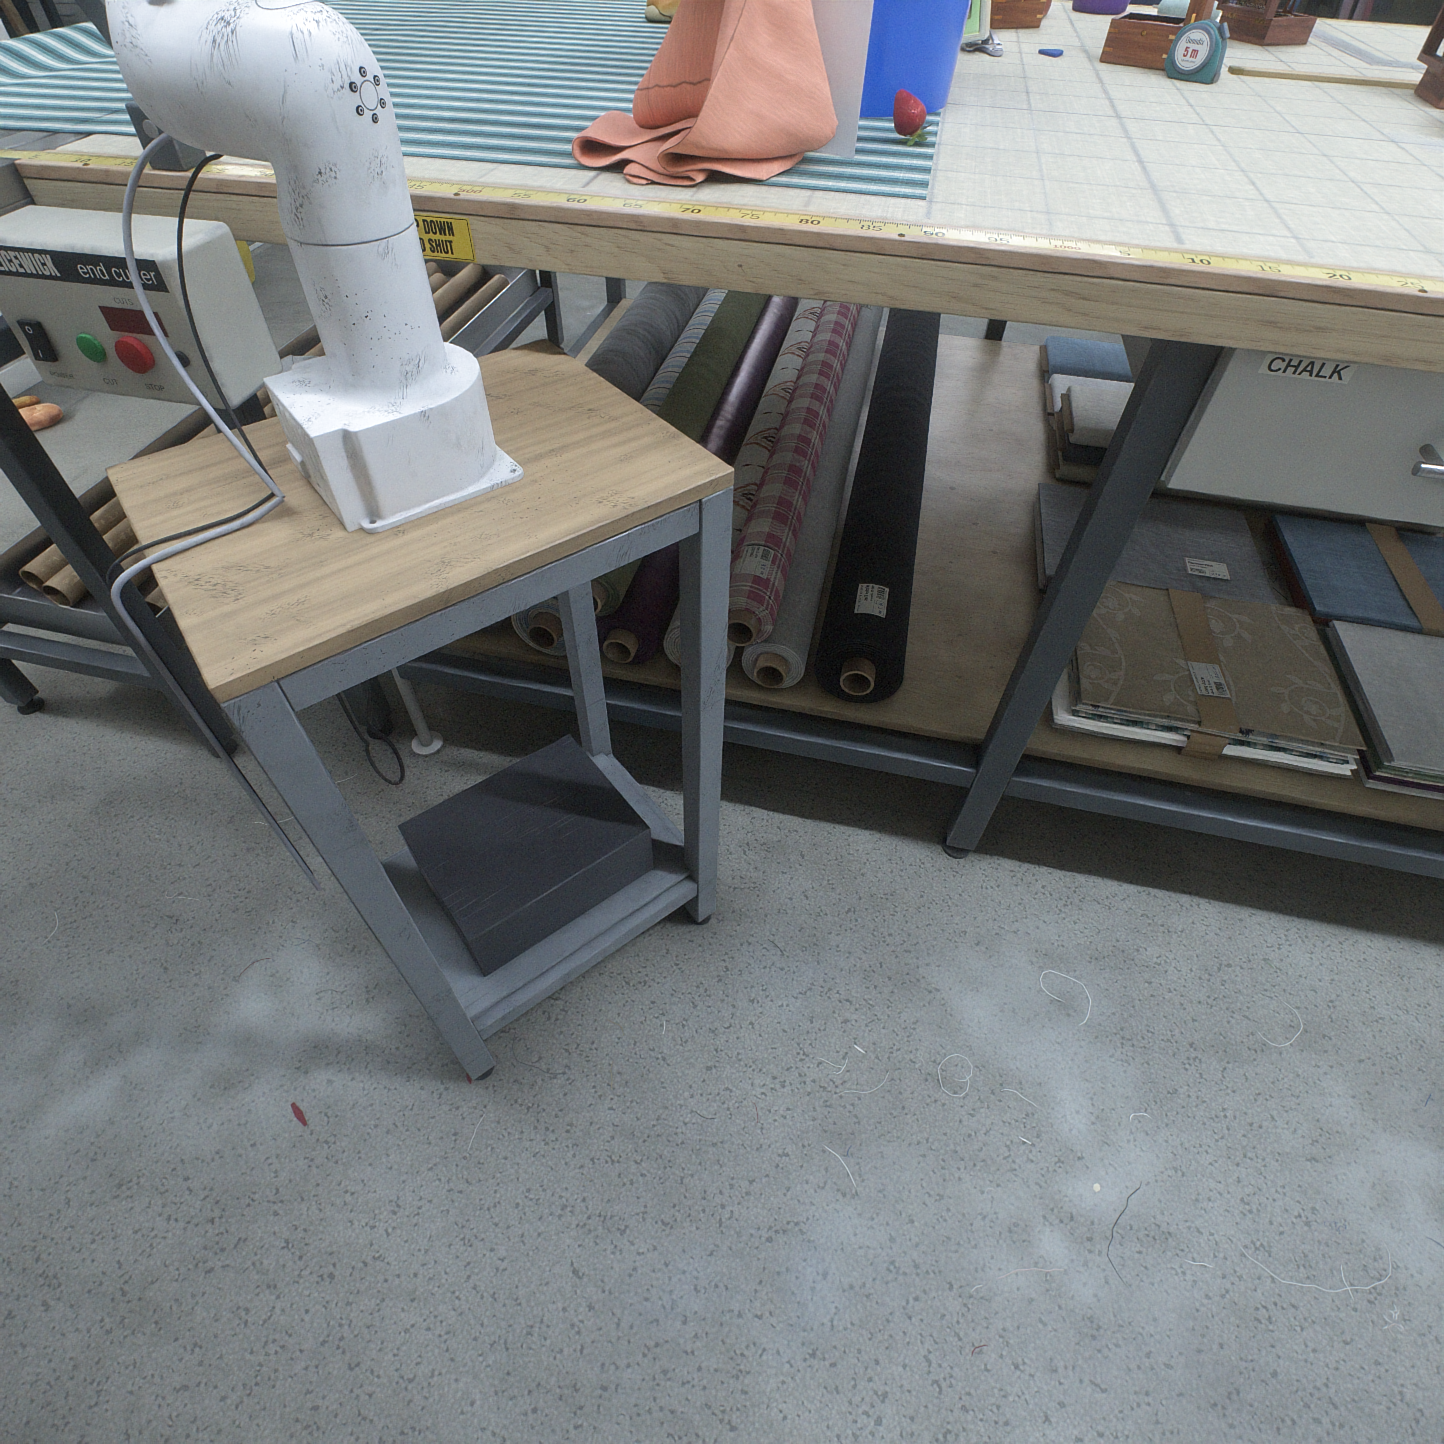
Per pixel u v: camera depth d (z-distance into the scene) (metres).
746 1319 0.879
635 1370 0.848
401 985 1.128
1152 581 1.322
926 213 0.655
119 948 1.157
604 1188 0.963
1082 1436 0.815
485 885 0.957
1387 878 1.267
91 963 1.141
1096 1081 1.054
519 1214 0.944
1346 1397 0.837
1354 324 0.585
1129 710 1.093
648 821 1.143
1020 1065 1.067
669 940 1.181
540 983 0.995
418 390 0.547
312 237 0.468
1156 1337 0.872
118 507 1.473
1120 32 1.106
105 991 1.114
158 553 0.540
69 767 1.377
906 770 1.156
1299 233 0.643
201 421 1.699
